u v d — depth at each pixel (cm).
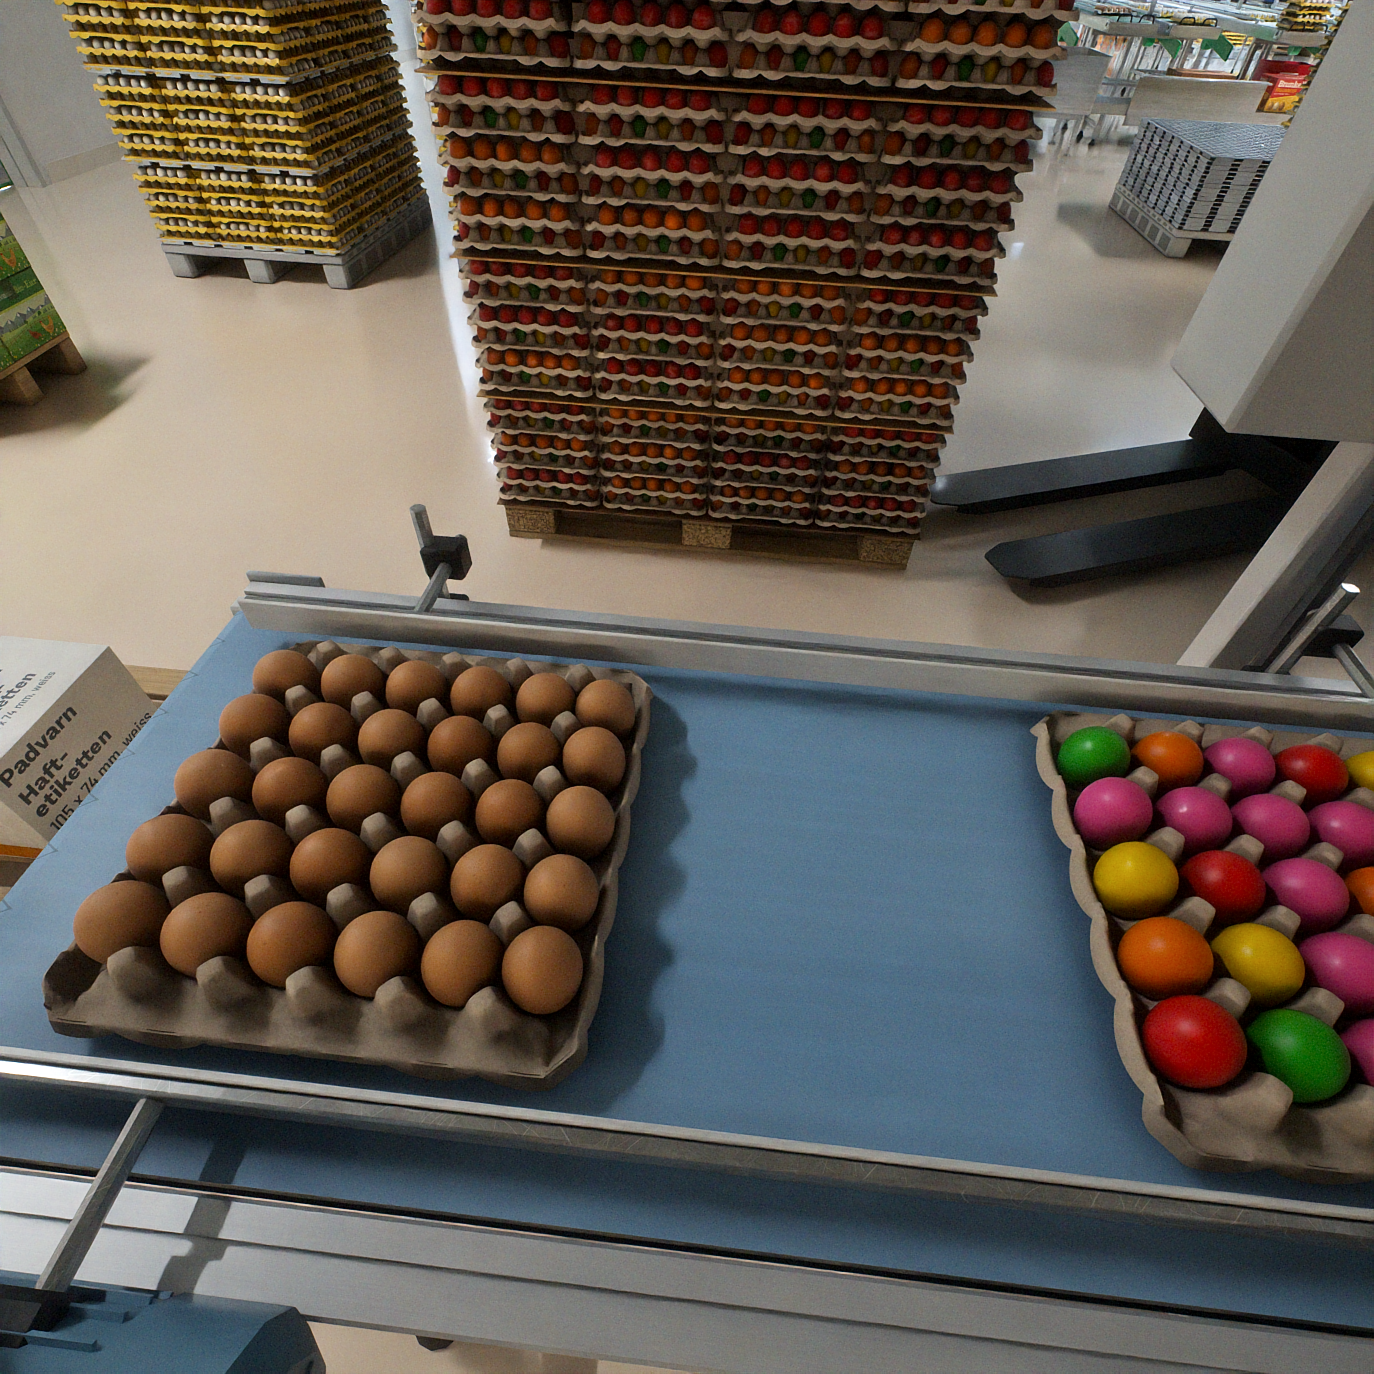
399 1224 34.2
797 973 42.7
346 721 48.6
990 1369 31.5
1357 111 42.4
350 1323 31.8
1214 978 39.6
